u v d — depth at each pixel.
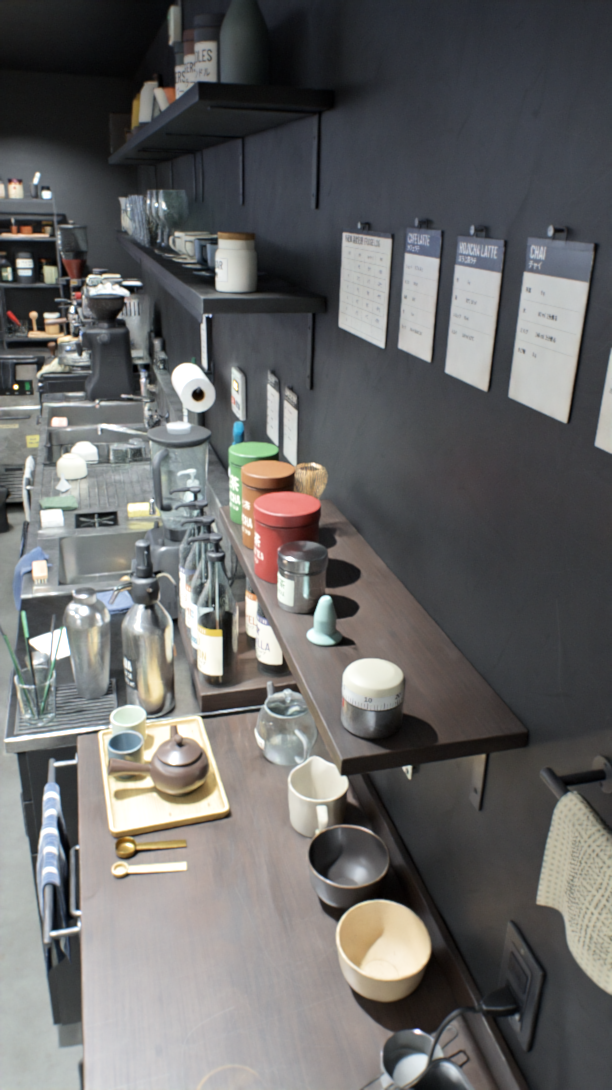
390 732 0.800
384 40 1.043
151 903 1.152
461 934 1.026
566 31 0.671
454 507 0.949
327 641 0.962
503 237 0.794
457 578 0.956
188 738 1.374
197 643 1.578
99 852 1.238
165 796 1.349
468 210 0.859
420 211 0.977
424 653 0.955
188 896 1.165
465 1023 0.996
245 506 1.208
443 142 0.904
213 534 1.493
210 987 1.032
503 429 0.823
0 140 4.590
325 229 1.346
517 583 0.820
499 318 0.814
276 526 1.084
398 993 0.983
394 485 1.131
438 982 1.047
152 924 1.119
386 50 1.039
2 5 2.916
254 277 1.390
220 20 1.444
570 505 0.718
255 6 1.284
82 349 3.903
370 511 1.237
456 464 0.935
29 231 4.521
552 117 0.699
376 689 0.778
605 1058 0.733
